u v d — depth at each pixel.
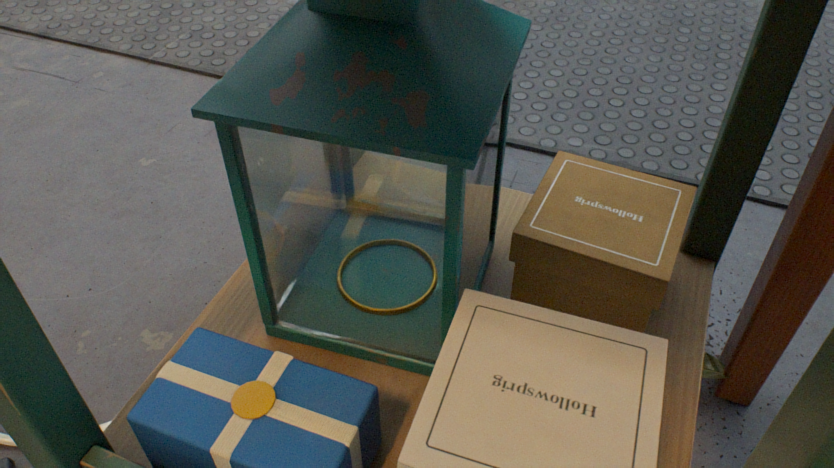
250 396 0.339
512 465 0.277
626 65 0.922
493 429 0.289
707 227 0.473
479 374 0.310
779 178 0.743
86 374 0.558
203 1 1.065
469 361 0.315
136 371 0.561
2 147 0.789
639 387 0.305
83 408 0.330
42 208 0.710
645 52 0.949
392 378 0.414
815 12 0.362
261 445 0.322
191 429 0.328
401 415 0.395
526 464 0.278
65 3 1.061
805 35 0.371
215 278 0.638
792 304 0.458
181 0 1.068
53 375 0.306
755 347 0.494
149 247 0.668
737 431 0.522
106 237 0.678
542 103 0.853
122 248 0.667
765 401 0.541
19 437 0.318
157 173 0.754
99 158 0.774
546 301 0.431
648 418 0.294
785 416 0.149
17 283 0.632
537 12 1.040
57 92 0.878
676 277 0.477
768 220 0.700
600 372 0.311
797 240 0.426
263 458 0.317
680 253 0.495
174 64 0.920
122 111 0.845
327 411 0.335
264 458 0.317
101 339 0.585
